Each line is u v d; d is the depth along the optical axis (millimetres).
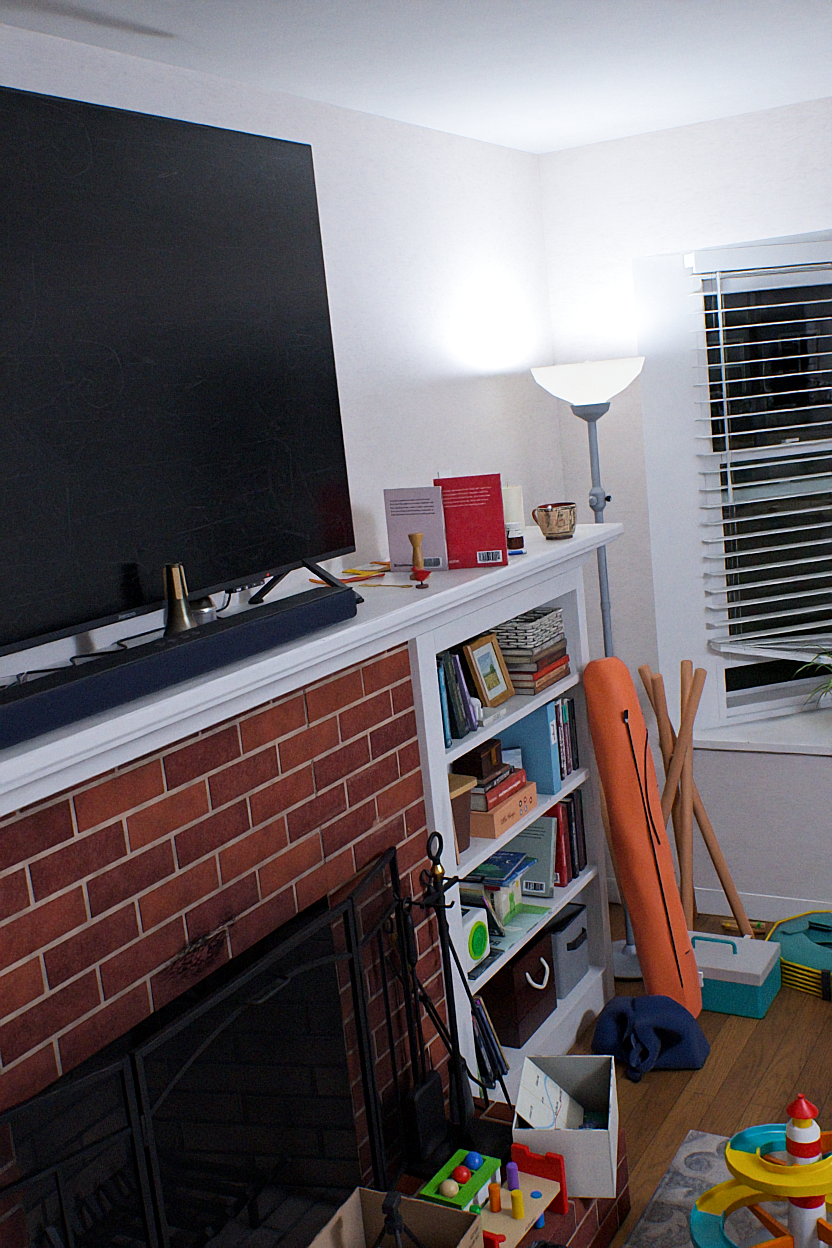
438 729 2826
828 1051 3327
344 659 2462
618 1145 2703
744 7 2534
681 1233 2676
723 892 4173
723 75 3130
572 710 3539
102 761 1905
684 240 3809
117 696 1839
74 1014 1918
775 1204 2737
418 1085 2620
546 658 3365
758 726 4167
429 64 2727
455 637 2890
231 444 2408
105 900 1973
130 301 2173
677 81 3144
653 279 3928
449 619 2824
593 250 3954
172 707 1892
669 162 3784
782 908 4083
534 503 3974
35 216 1990
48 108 2012
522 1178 2486
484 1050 3071
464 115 3285
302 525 2607
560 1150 2507
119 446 2152
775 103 3553
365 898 2475
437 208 3439
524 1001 3295
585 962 3634
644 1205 2793
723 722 4222
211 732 2194
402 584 2756
